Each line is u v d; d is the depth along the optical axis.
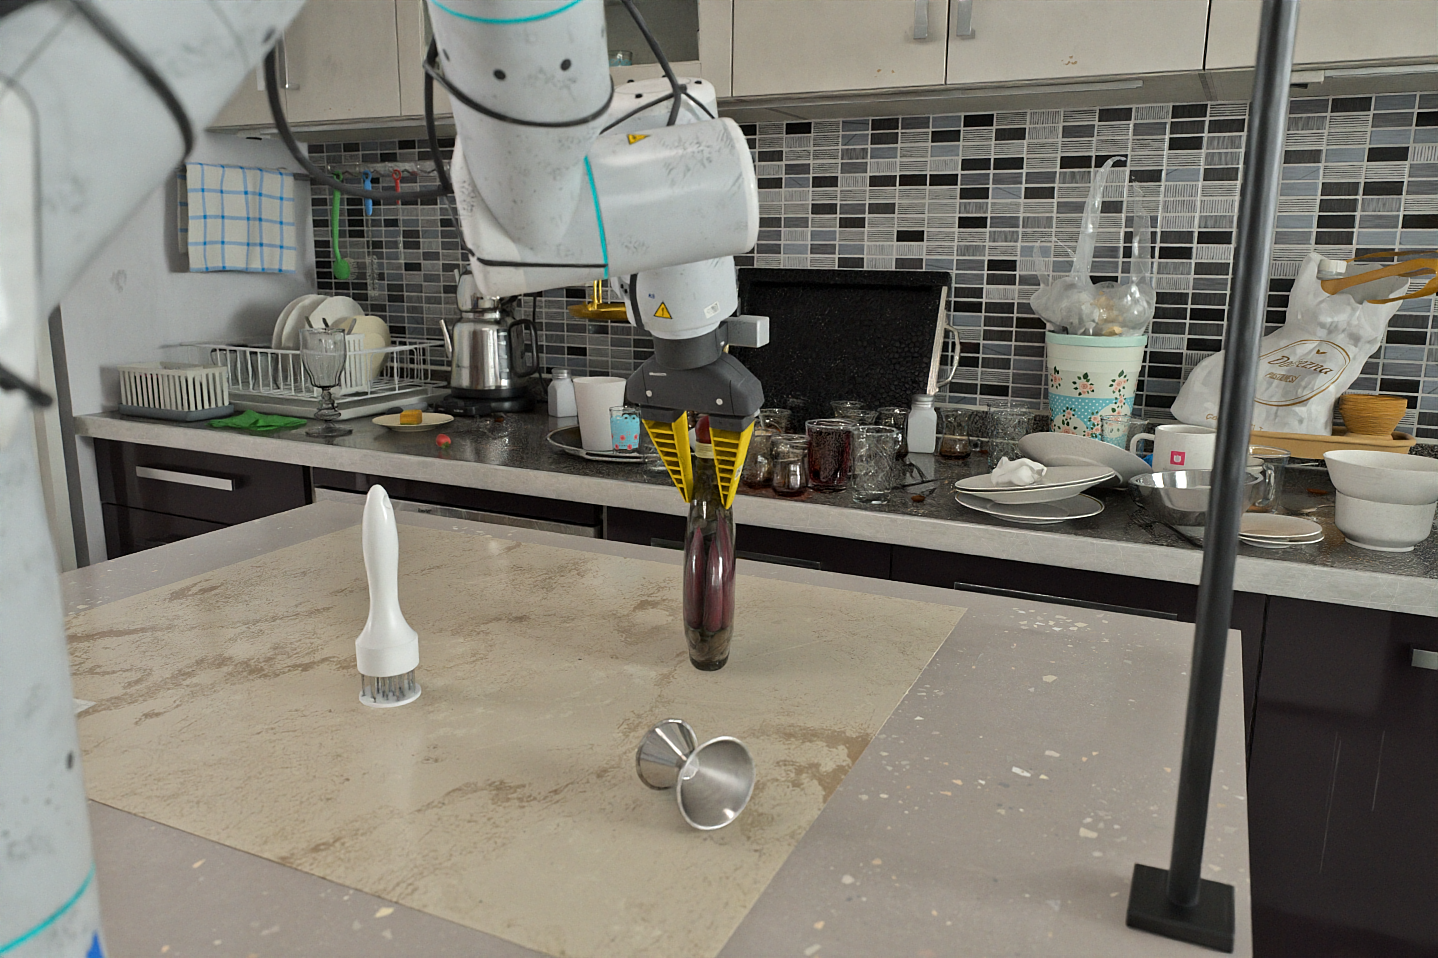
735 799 0.775
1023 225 1.881
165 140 0.370
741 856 0.727
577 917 0.660
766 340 1.000
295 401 2.329
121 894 0.681
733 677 1.029
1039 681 1.028
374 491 0.932
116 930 0.645
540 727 0.919
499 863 0.717
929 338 1.916
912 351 1.951
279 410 2.155
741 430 0.961
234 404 2.210
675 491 1.540
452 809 0.784
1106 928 0.655
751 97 1.738
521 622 1.173
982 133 1.884
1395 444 1.538
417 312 2.528
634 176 0.744
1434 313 1.636
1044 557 1.319
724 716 0.943
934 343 1.910
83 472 2.166
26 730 0.421
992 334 1.939
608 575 1.342
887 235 1.992
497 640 1.119
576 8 0.613
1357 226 1.660
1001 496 1.365
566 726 0.921
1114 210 1.811
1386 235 1.645
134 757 0.859
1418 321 1.647
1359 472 1.232
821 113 1.925
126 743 0.883
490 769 0.845
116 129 0.350
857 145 1.987
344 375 2.171
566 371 2.165
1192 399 1.672
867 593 1.282
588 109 0.670
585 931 0.646
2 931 0.419
